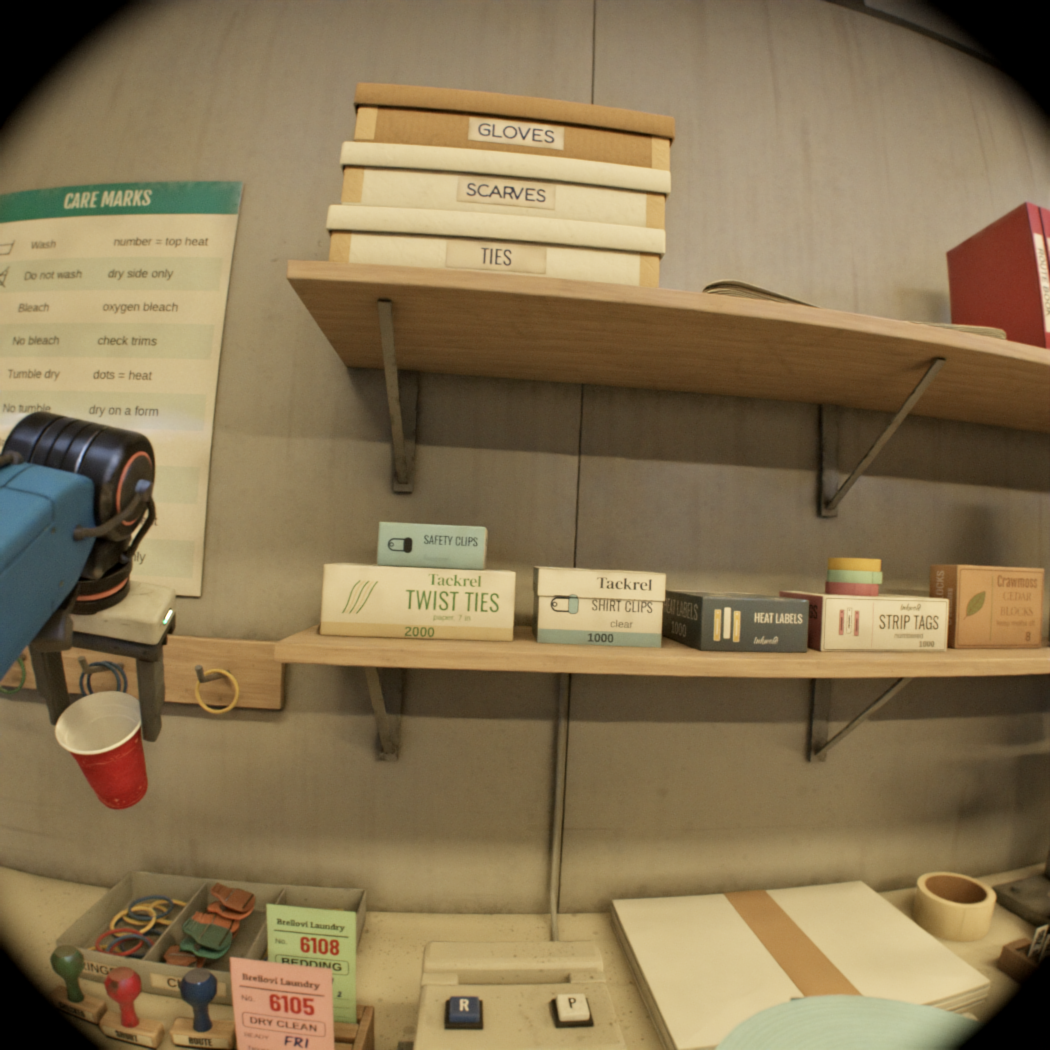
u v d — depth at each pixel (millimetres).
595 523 739
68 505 337
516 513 730
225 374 704
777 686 753
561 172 516
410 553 586
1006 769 782
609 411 746
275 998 374
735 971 559
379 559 585
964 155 816
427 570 571
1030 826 784
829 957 574
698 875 734
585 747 727
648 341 586
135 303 692
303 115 724
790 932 624
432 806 708
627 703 734
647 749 734
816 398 741
